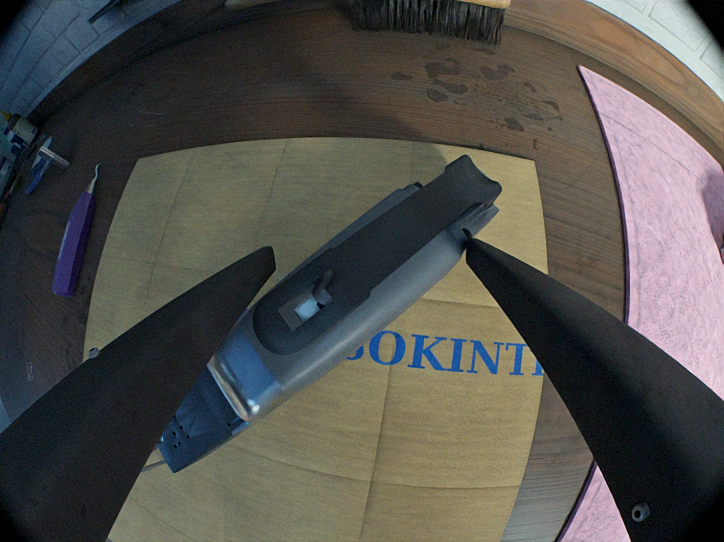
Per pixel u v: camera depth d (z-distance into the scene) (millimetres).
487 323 124
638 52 124
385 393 122
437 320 127
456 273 132
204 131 188
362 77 181
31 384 157
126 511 111
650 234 120
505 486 100
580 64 171
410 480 108
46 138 328
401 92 172
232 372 95
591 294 122
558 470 100
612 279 122
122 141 213
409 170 149
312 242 145
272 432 122
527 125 155
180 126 197
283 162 161
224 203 159
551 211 138
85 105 297
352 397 123
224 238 152
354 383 124
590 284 124
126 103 242
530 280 58
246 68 207
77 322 162
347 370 126
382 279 85
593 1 115
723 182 110
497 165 144
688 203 117
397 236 89
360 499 108
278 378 89
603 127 145
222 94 200
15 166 394
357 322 91
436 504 103
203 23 242
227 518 109
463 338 123
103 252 168
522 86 165
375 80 179
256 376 92
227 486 115
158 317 51
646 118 143
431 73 176
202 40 254
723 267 95
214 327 61
